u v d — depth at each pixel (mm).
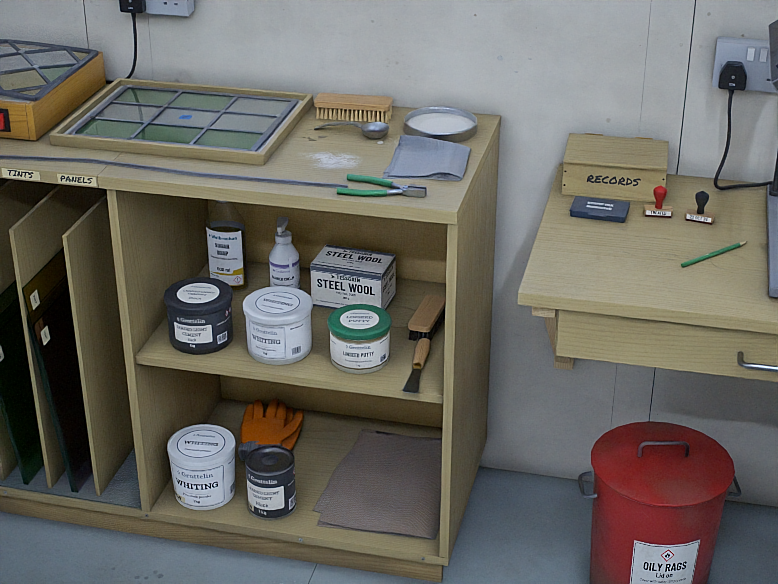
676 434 2604
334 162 2429
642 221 2424
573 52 2546
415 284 2829
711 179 2590
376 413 3034
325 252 2747
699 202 2400
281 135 2501
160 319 2682
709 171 2594
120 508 2758
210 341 2568
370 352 2498
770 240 2306
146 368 2638
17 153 2467
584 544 2809
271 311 2518
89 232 2589
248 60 2710
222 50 2713
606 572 2585
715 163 2584
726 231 2389
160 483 2785
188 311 2525
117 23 2739
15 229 2523
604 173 2488
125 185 2374
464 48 2593
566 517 2889
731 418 2841
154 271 2622
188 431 2781
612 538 2533
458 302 2373
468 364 2584
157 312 2662
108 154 2462
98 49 2777
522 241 2759
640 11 2479
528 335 2861
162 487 2799
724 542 2814
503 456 3024
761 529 2851
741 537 2828
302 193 2311
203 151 2432
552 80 2582
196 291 2586
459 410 2536
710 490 2455
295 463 2892
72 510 2848
